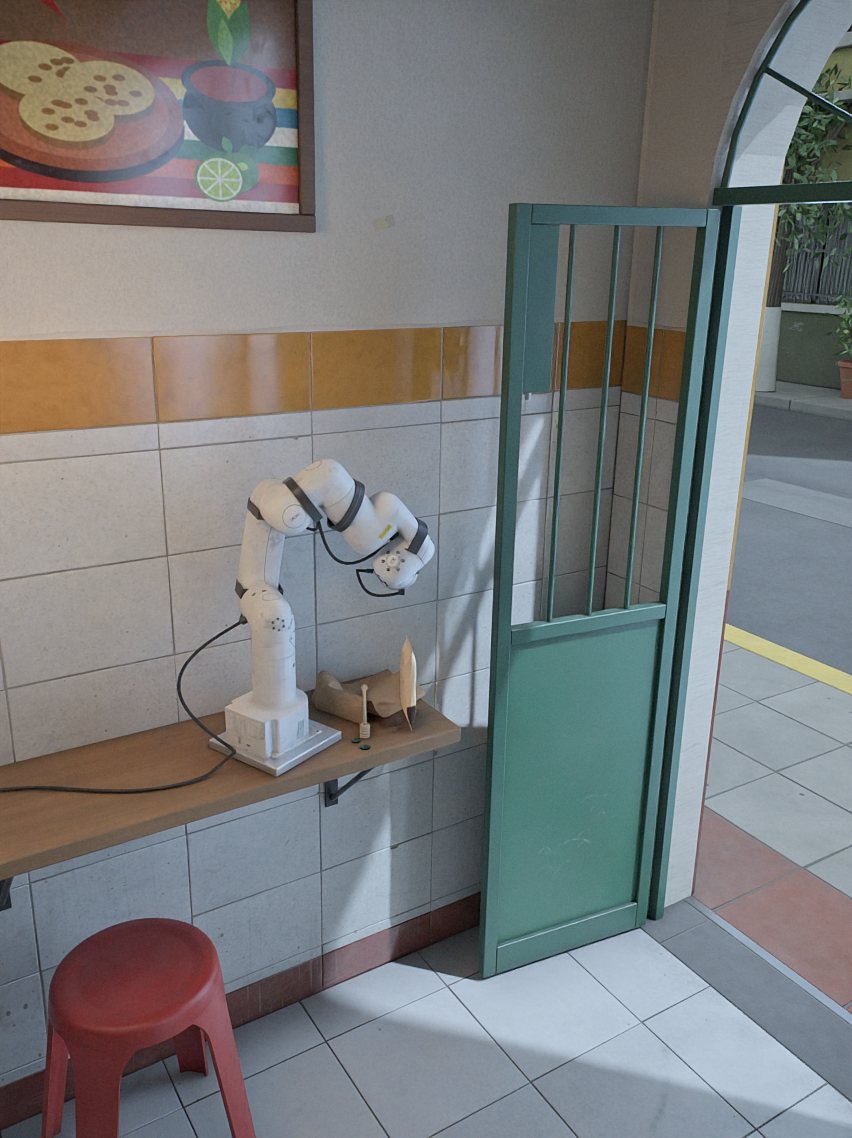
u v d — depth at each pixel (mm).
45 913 1913
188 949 1840
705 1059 2186
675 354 2176
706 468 2235
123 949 1839
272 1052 2180
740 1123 2034
